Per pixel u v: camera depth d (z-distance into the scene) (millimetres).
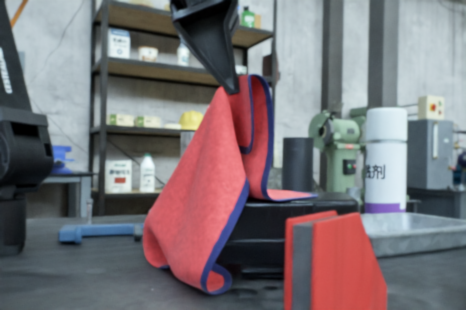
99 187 2355
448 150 3647
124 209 2868
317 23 3633
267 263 346
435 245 487
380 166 673
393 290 336
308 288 194
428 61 4309
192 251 327
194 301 300
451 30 4476
